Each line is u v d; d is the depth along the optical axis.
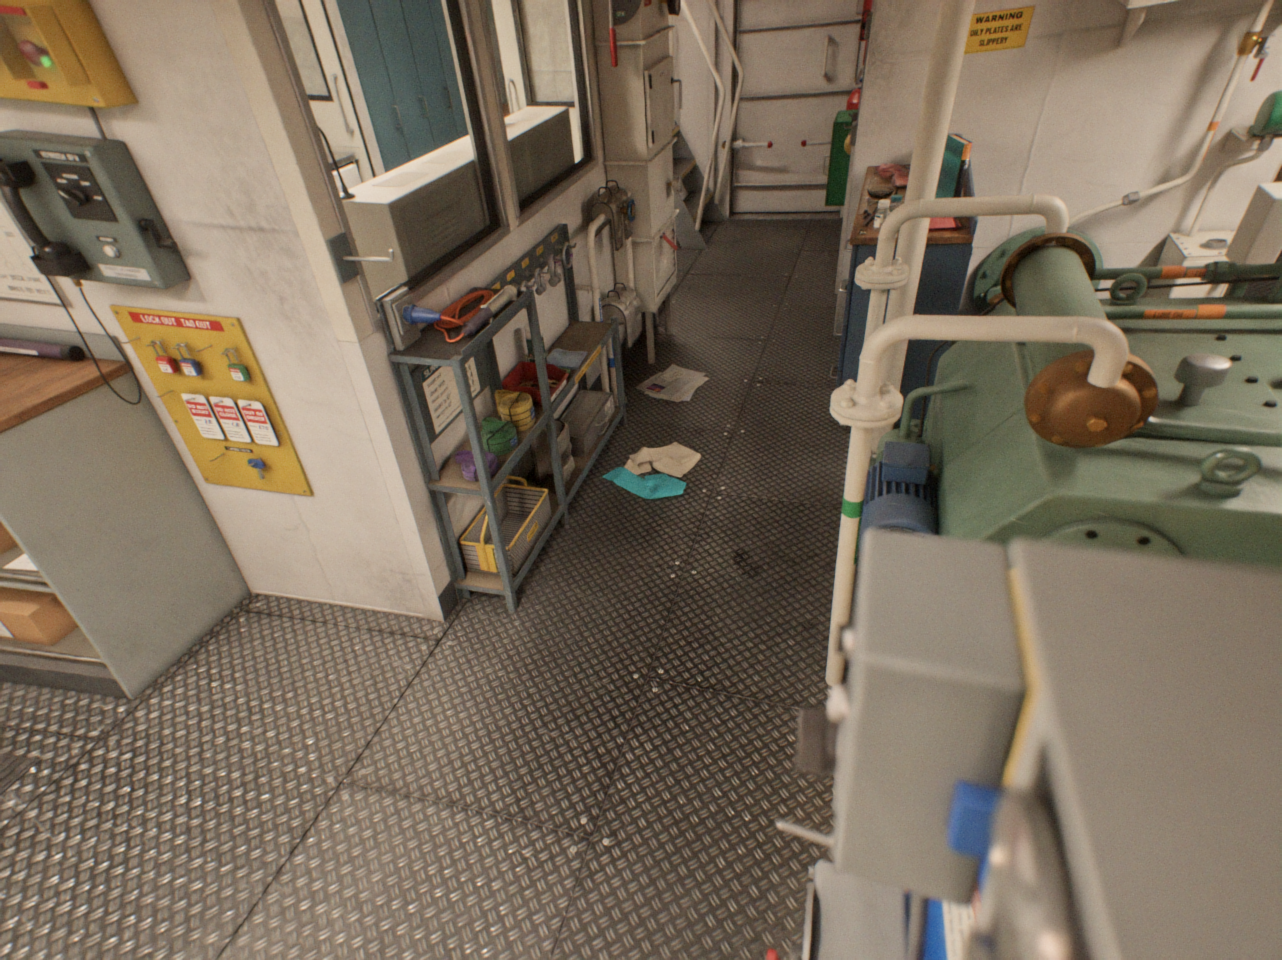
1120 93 3.330
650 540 2.798
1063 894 0.325
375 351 2.021
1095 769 0.269
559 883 1.802
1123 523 1.572
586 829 1.899
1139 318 2.120
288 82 1.692
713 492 3.026
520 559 2.562
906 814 0.521
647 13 3.248
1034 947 0.325
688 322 4.460
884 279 2.267
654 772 2.009
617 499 3.028
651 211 3.591
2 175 1.795
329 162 1.808
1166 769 0.269
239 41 1.613
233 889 1.873
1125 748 0.275
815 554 2.678
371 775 2.072
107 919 1.859
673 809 1.924
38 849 2.017
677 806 1.930
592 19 3.225
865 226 2.939
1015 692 0.435
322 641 2.490
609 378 3.876
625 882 1.793
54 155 1.789
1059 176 3.525
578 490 3.098
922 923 0.866
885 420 1.644
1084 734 0.280
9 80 1.725
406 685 2.310
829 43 5.400
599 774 2.015
